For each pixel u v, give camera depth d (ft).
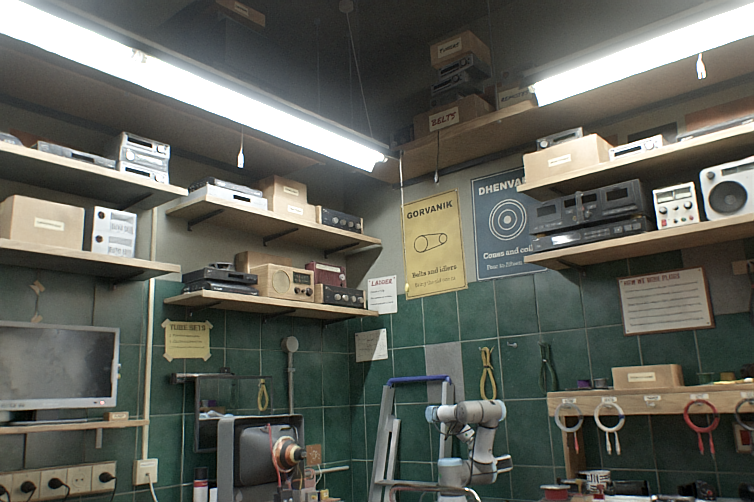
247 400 8.825
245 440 7.889
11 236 6.311
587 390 7.974
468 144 9.254
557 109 8.234
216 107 7.483
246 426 8.058
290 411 9.628
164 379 8.209
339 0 9.662
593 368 8.217
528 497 8.518
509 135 8.995
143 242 8.333
